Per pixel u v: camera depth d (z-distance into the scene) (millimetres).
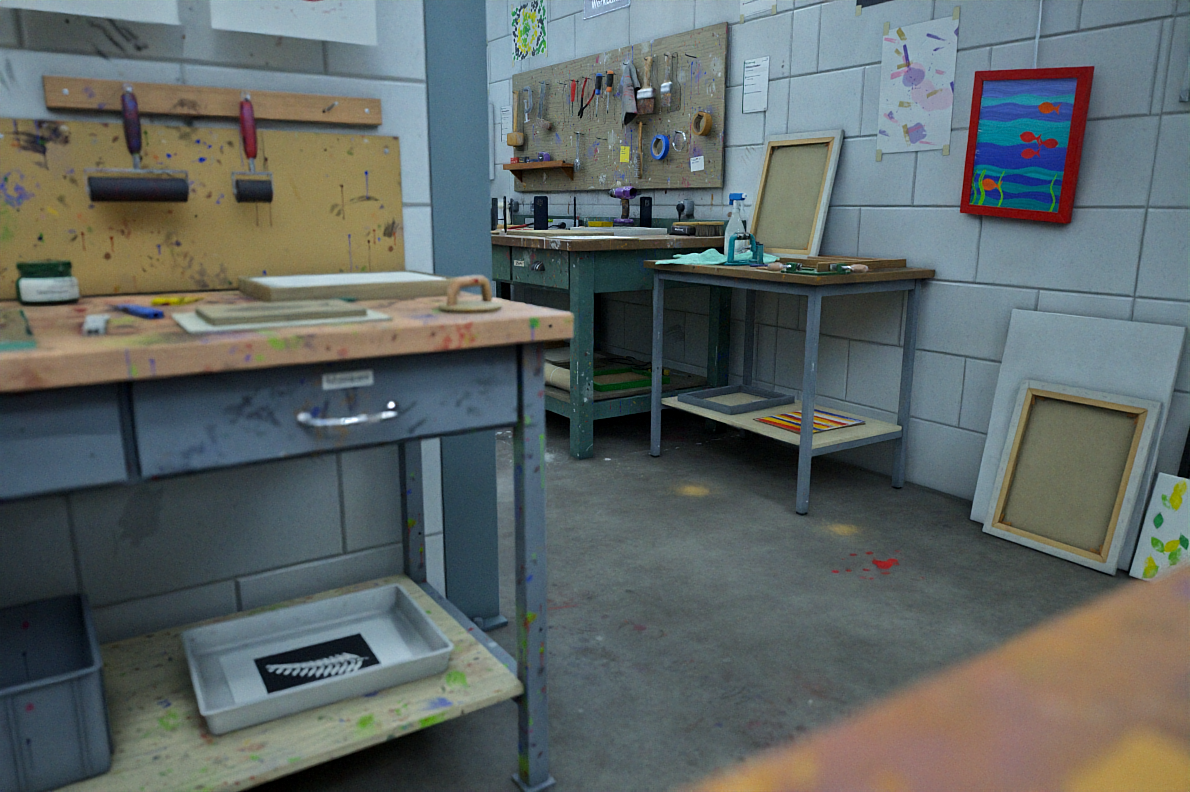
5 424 997
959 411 3005
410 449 1859
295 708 1396
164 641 1634
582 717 1758
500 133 5481
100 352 1000
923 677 1912
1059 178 2587
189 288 1628
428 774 1580
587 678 1902
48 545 1584
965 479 3013
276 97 1637
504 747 1660
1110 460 2494
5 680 1408
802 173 3409
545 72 4889
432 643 1592
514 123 5145
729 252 3119
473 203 1918
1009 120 2677
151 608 1704
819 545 2651
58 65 1457
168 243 1595
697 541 2678
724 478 3295
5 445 1001
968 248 2898
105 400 1049
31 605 1408
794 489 3172
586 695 1837
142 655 1583
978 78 2725
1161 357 2415
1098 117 2509
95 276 1540
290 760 1287
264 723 1378
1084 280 2596
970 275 2904
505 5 5236
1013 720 268
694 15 3873
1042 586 2372
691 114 3912
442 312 1348
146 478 1108
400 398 1260
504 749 1654
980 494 2840
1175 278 2392
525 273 3704
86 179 1453
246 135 1572
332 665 1540
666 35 4042
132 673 1522
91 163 1505
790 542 2674
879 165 3152
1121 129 2461
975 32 2787
